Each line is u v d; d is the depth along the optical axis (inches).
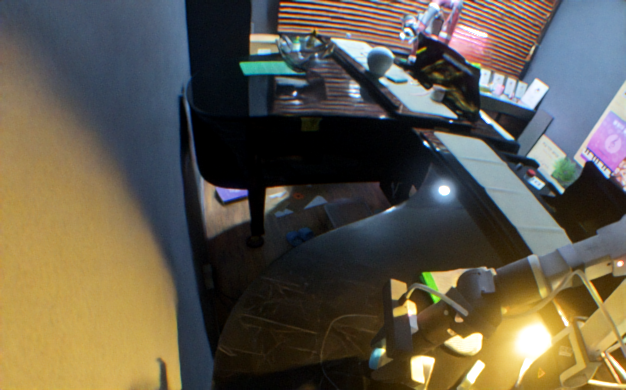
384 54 48.73
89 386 7.69
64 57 5.55
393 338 17.65
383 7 74.05
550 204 53.96
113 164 10.92
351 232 29.70
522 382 26.80
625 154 86.86
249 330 23.00
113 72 9.87
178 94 36.23
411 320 18.97
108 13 8.16
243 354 22.14
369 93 48.12
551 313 30.87
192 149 59.04
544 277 14.62
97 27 7.38
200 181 78.96
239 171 44.41
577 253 13.92
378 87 47.37
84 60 6.86
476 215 36.38
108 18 8.26
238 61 46.65
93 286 8.77
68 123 6.50
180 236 31.22
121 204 12.12
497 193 38.71
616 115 83.30
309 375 22.68
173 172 29.50
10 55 3.37
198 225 57.43
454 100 65.80
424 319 18.90
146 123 17.10
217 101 37.27
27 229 4.99
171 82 29.04
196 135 40.25
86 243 8.33
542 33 91.04
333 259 27.68
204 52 58.57
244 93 39.75
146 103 16.87
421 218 33.25
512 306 16.16
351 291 26.61
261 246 78.17
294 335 23.69
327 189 93.91
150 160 18.46
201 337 37.21
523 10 80.31
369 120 43.67
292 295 25.12
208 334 46.29
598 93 85.93
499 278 15.75
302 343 23.57
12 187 4.30
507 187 40.47
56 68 5.26
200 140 40.25
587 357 19.80
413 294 28.07
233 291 70.78
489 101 105.16
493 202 37.35
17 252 4.65
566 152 109.38
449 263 31.06
